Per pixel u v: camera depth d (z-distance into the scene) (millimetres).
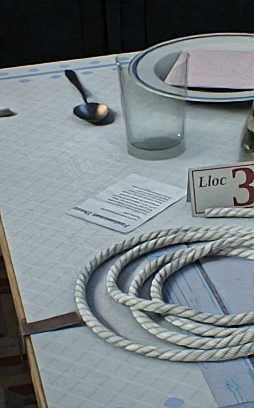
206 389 760
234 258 920
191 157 1111
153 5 2401
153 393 759
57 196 1047
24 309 867
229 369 778
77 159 1122
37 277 911
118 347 812
